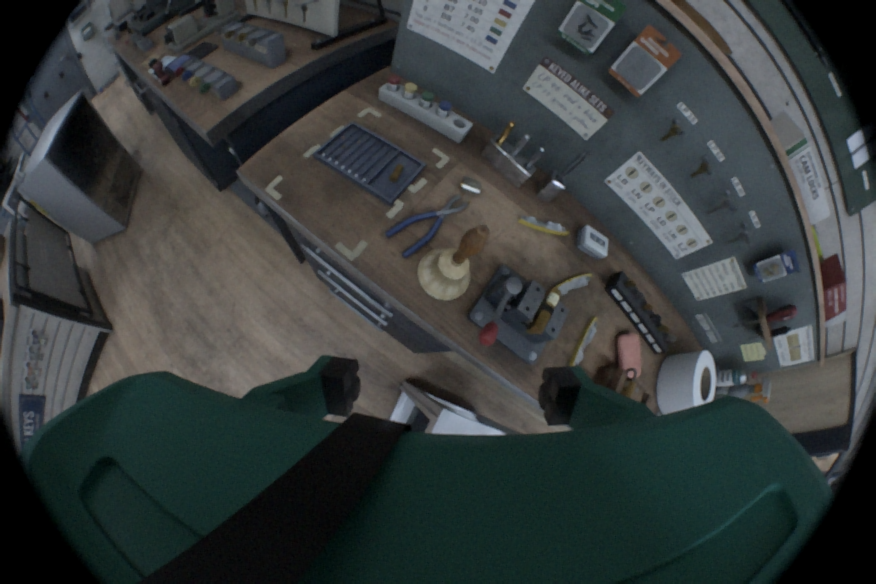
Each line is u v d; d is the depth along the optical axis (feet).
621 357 1.476
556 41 0.976
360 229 1.342
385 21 1.712
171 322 3.099
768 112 0.586
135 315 2.866
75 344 1.650
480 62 1.327
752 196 0.788
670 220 1.355
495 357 1.340
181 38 1.071
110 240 2.883
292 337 3.631
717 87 0.585
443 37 1.278
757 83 0.521
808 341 0.718
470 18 1.087
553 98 1.279
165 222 3.396
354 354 3.798
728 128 0.684
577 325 1.512
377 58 2.020
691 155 0.965
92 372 2.146
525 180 1.580
